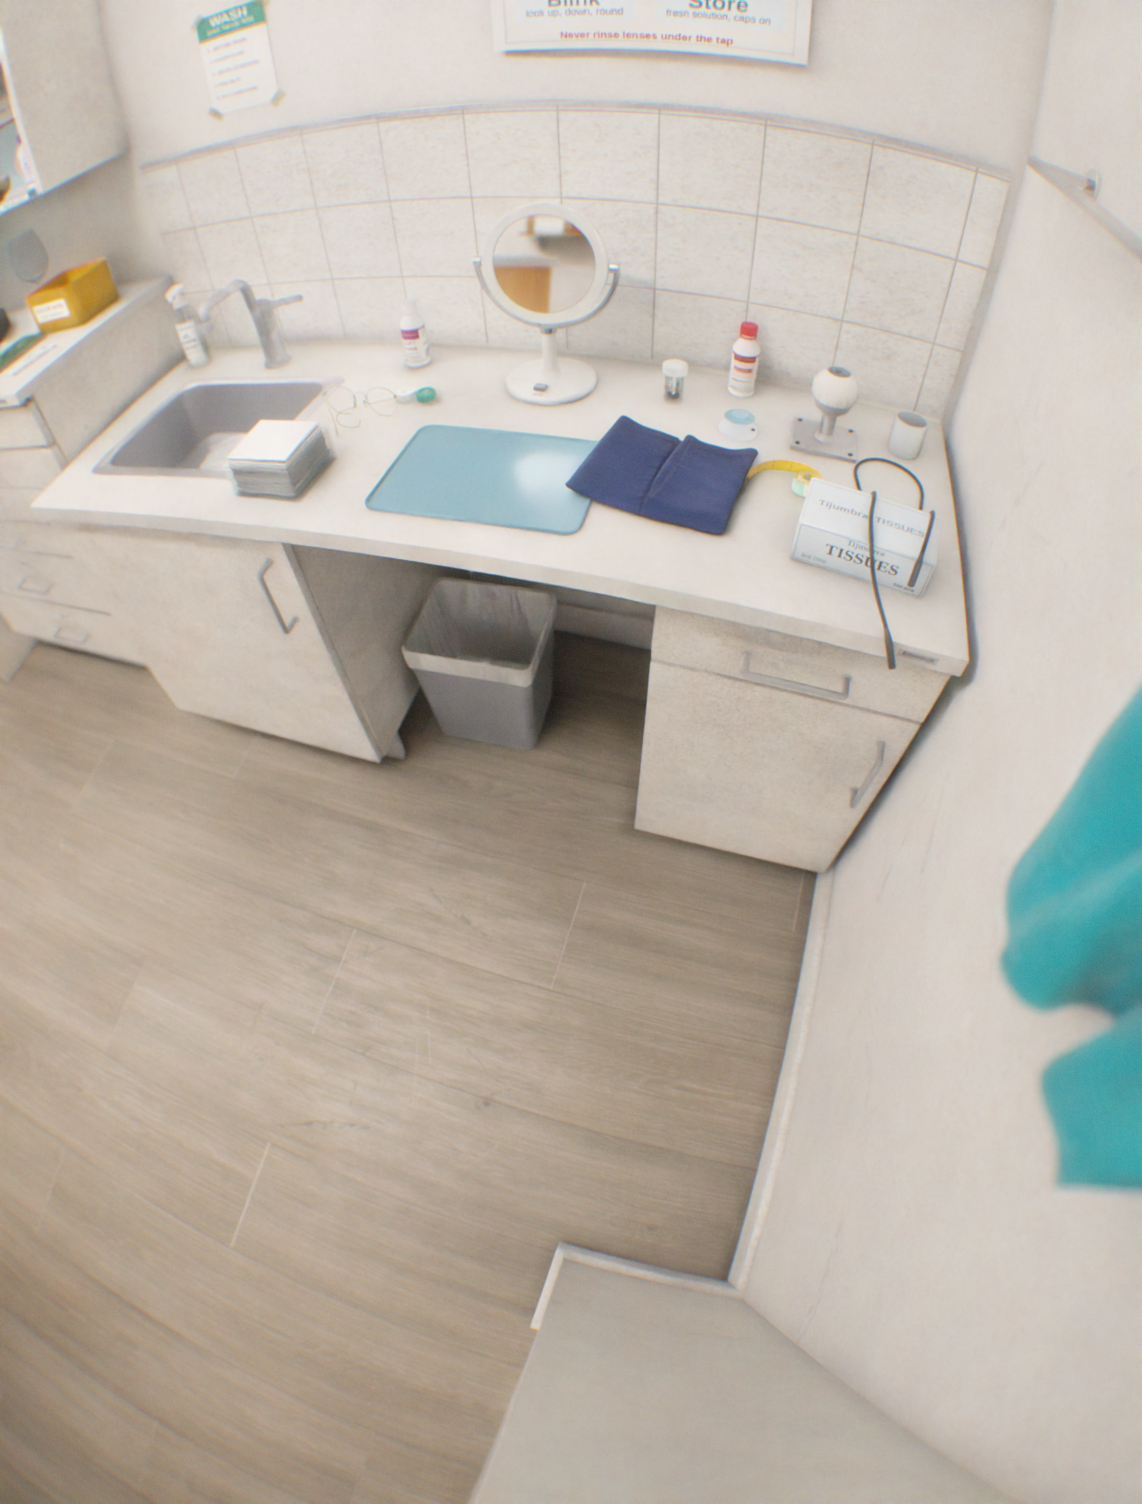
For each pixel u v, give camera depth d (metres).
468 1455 0.836
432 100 0.787
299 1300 0.993
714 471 0.910
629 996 1.307
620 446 0.937
